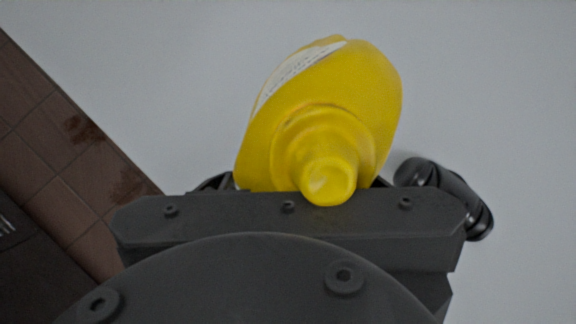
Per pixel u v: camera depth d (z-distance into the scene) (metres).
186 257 0.064
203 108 0.495
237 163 0.183
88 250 1.467
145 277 0.062
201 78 0.490
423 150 0.505
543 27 0.486
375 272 0.059
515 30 0.486
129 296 0.059
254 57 0.487
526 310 0.536
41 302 1.128
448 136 0.503
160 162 0.504
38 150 1.415
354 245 0.140
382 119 0.169
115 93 0.491
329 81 0.162
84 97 0.491
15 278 1.115
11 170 1.424
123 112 0.494
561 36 0.487
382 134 0.169
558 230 0.521
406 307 0.054
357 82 0.166
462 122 0.500
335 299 0.056
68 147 1.414
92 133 1.407
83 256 1.470
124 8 0.477
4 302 1.041
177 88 0.491
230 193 0.139
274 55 0.487
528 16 0.484
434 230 0.124
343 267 0.058
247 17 0.480
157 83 0.490
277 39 0.484
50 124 1.403
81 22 0.479
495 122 0.501
